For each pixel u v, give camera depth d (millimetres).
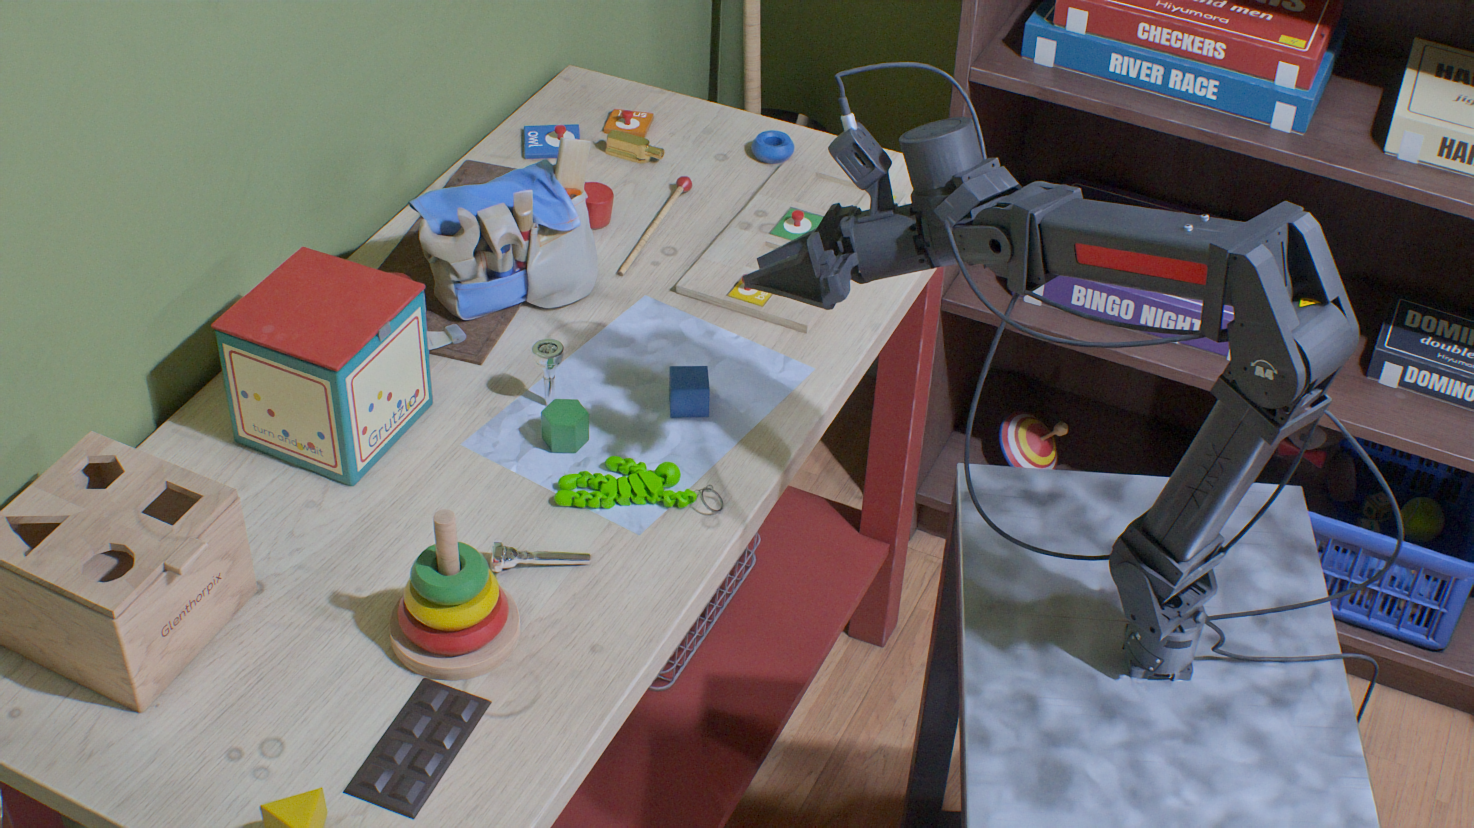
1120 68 2142
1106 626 1545
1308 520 1654
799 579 2333
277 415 1640
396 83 1952
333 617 1523
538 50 2229
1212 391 1306
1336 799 1396
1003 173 1443
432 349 1808
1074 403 2785
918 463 2354
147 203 1621
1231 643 1530
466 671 1467
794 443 1715
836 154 1463
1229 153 2449
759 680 2196
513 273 1826
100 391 1638
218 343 1620
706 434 1722
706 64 2734
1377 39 2256
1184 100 2128
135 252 1626
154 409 1724
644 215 2013
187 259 1703
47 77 1447
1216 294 1243
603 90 2229
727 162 2104
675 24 2584
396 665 1483
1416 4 2204
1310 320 1244
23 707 1430
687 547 1602
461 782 1390
